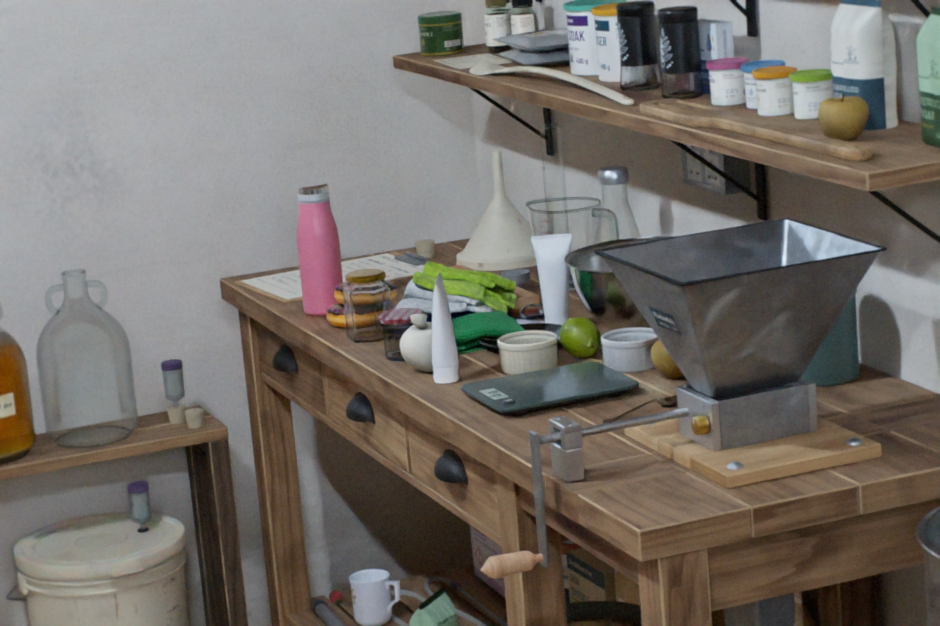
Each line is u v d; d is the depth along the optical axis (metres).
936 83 3.114
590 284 3.799
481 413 3.508
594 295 3.803
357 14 4.797
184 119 4.709
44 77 4.596
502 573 3.149
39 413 4.710
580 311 4.070
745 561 3.028
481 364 3.786
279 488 4.623
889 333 3.525
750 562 3.031
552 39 4.202
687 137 3.470
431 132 4.897
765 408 3.180
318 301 4.189
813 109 3.441
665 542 2.954
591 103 3.773
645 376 3.629
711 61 3.661
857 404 3.387
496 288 4.143
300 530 4.654
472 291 4.006
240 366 4.840
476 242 4.480
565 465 3.144
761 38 3.742
